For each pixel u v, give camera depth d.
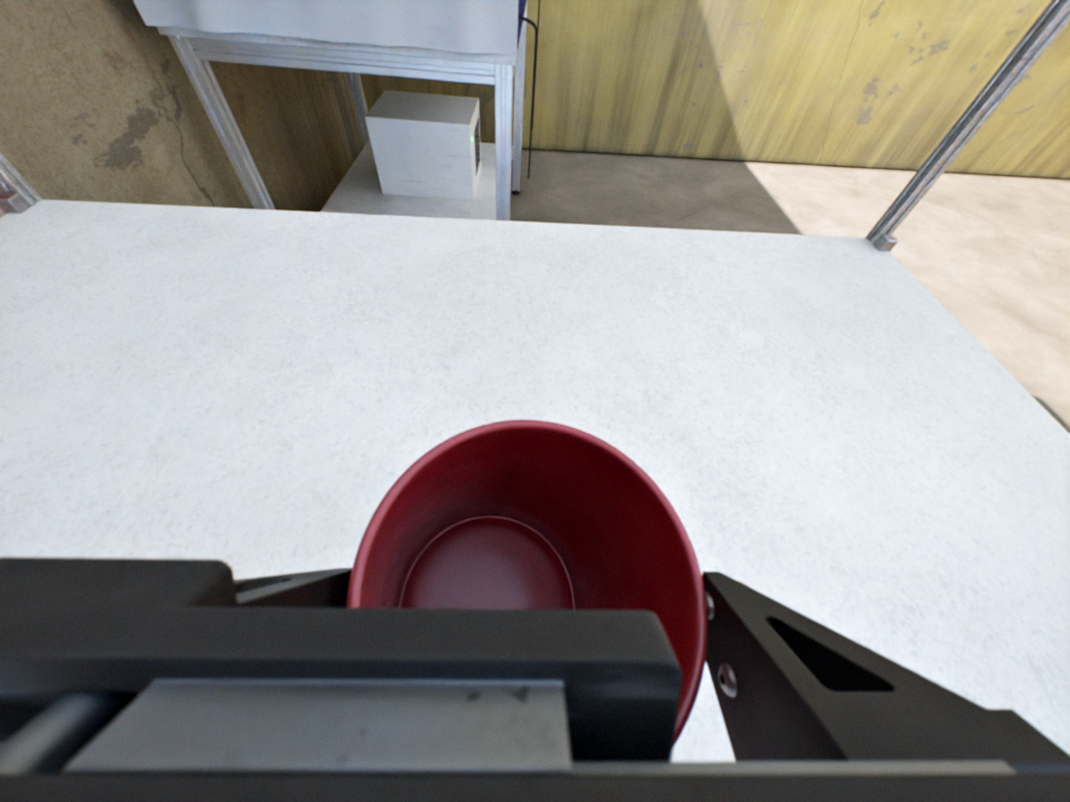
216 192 1.236
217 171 1.239
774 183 2.567
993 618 0.294
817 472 0.360
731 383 0.419
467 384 0.396
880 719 0.059
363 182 1.759
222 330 0.419
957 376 0.446
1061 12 0.404
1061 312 1.904
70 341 0.397
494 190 1.789
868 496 0.348
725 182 2.531
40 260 0.468
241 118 1.349
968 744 0.056
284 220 0.550
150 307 0.433
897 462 0.372
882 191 2.596
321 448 0.343
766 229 2.205
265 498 0.314
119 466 0.322
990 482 0.365
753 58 2.298
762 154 2.711
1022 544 0.330
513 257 0.531
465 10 0.869
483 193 1.766
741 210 2.320
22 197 0.522
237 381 0.381
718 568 0.303
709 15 2.146
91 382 0.370
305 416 0.362
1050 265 2.163
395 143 1.551
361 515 0.311
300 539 0.297
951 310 1.859
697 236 0.592
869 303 0.518
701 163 2.685
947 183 2.740
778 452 0.370
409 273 0.496
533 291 0.490
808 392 0.418
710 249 0.573
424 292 0.476
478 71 0.986
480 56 0.948
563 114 2.489
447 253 0.527
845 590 0.299
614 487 0.118
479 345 0.429
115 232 0.510
